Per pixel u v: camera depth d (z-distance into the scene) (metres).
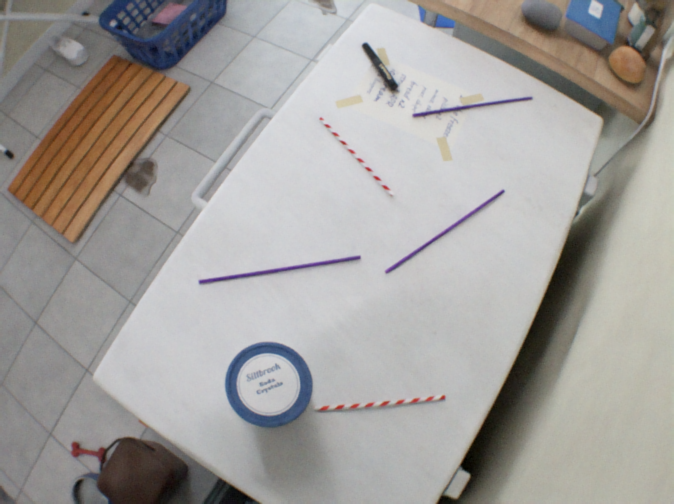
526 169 0.834
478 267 0.769
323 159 0.837
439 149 0.846
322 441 0.675
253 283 0.760
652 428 0.386
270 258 0.775
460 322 0.738
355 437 0.677
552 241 0.785
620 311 0.626
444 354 0.720
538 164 0.838
